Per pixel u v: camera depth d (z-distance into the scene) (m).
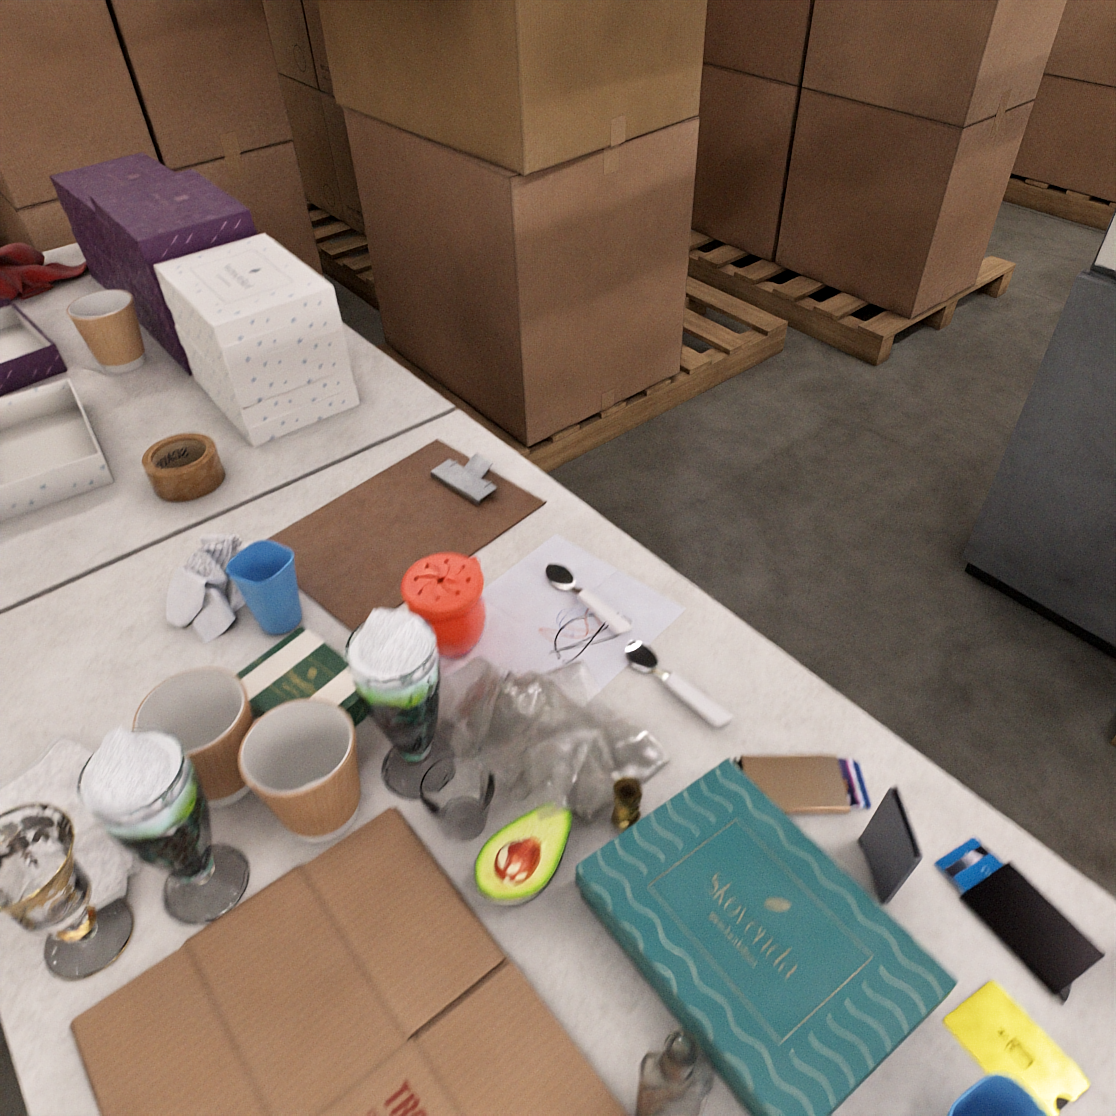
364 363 1.464
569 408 2.422
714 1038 0.632
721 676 0.946
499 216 1.994
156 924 0.763
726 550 2.230
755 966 0.668
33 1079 0.676
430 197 2.201
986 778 1.718
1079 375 1.659
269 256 1.316
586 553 1.098
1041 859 0.781
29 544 1.147
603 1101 0.646
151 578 1.091
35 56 2.079
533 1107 0.644
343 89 2.269
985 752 1.762
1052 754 1.754
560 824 0.785
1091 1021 0.682
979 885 0.757
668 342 2.547
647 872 0.727
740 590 2.123
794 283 3.076
